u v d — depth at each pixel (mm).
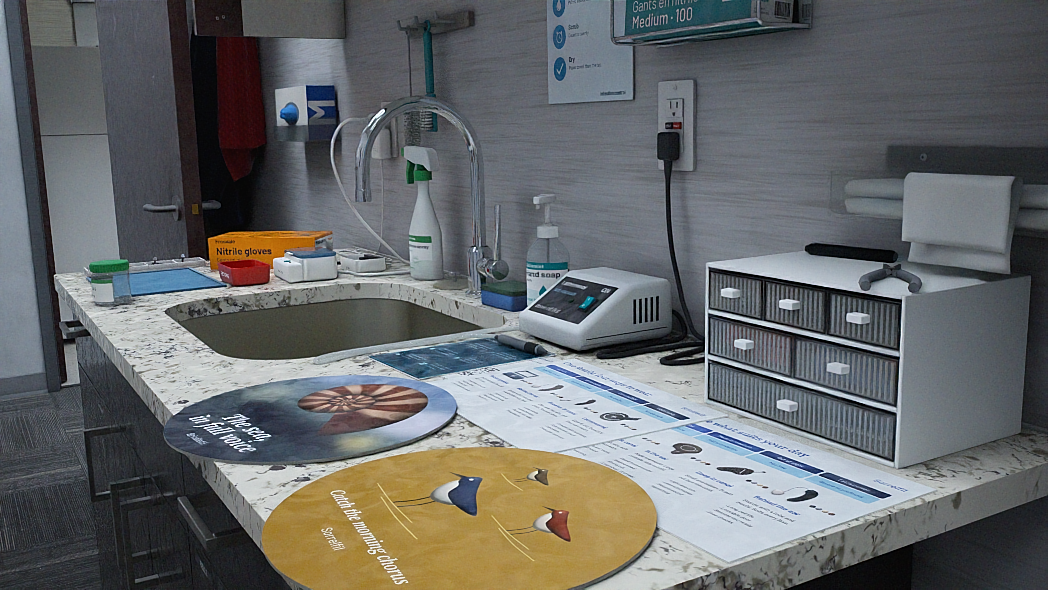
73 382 4747
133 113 2777
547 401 1003
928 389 800
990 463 803
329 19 2194
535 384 1069
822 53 1050
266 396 1040
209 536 864
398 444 875
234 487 793
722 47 1180
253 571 889
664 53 1274
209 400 1031
